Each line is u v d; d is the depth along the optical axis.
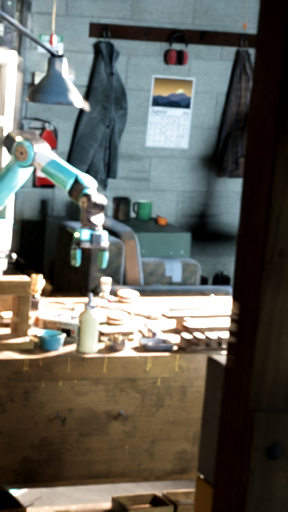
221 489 2.253
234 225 9.478
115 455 4.528
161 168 9.203
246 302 2.179
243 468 2.188
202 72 9.179
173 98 9.133
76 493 5.776
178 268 7.485
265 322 2.156
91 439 4.486
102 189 8.934
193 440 4.622
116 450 4.526
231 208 9.445
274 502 2.202
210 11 9.119
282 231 2.137
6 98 5.360
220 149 9.235
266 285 2.145
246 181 2.180
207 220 9.396
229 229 9.469
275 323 2.163
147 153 9.147
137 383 4.508
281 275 2.151
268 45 2.120
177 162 9.236
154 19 8.990
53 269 7.246
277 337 2.169
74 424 4.454
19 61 8.657
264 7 2.131
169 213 9.284
